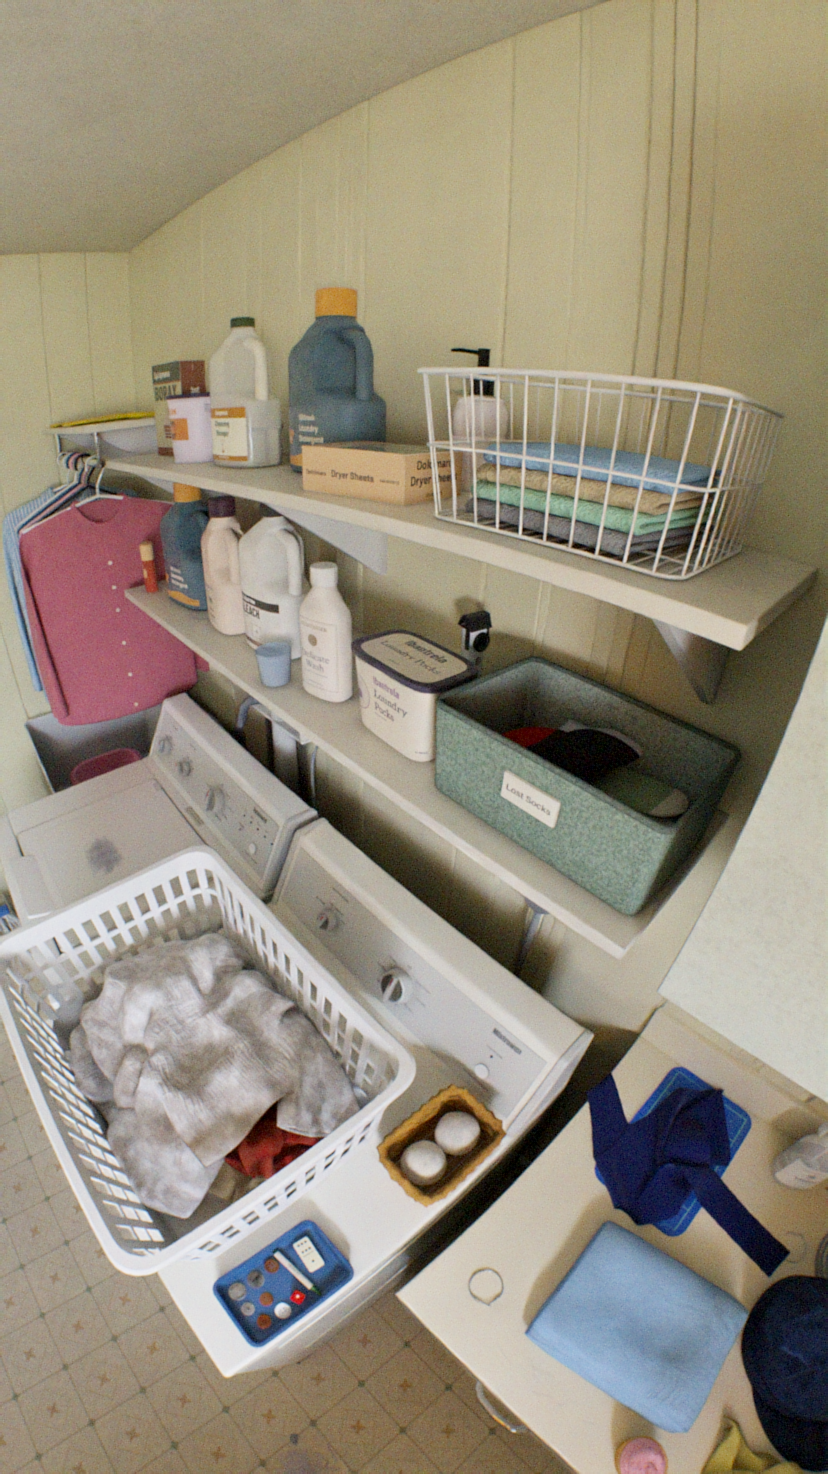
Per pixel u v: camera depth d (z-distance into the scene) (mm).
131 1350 864
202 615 1238
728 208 425
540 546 481
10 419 1484
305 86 620
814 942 332
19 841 1280
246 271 1058
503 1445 722
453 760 676
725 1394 386
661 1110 760
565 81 465
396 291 797
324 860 1090
